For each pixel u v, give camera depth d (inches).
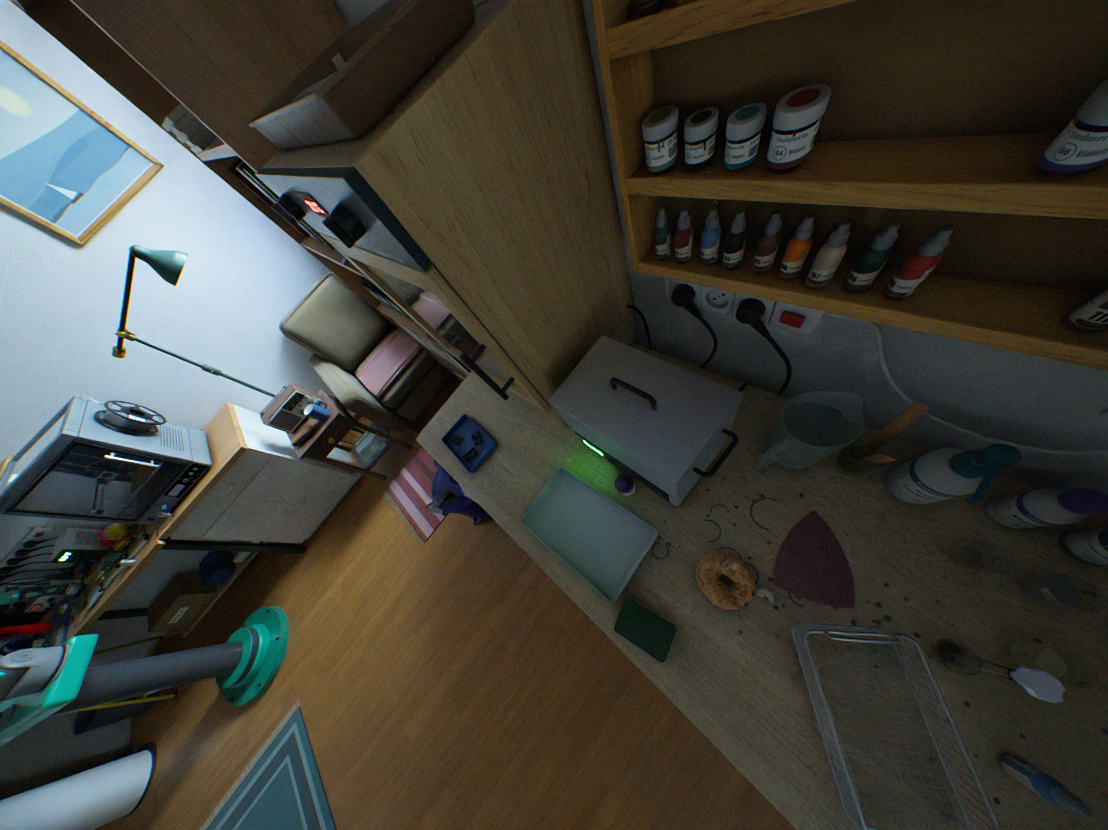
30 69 43.32
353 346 79.92
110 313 58.10
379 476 83.76
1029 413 15.65
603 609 23.08
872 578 18.36
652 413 18.52
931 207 9.73
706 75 12.49
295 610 79.05
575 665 50.91
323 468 78.99
